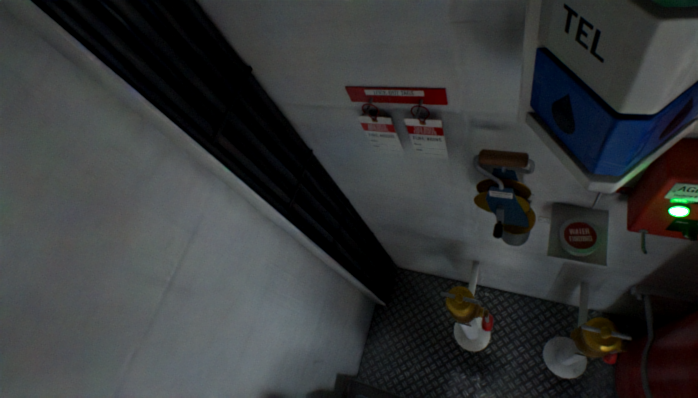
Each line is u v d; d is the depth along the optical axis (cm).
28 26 47.4
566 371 148.8
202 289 80.4
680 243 87.8
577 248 79.8
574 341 107.3
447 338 168.7
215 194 80.5
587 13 28.5
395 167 95.5
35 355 53.2
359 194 118.7
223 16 64.6
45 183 51.7
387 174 100.3
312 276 124.0
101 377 62.4
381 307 184.0
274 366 109.8
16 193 48.9
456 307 110.3
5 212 48.1
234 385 94.2
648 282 113.9
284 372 115.3
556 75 36.4
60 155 53.0
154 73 57.3
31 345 52.6
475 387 157.2
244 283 92.8
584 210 85.5
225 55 70.5
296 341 119.6
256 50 70.1
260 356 102.8
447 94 65.6
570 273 126.5
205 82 66.3
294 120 89.2
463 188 94.8
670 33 23.7
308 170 105.5
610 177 39.4
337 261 131.0
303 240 109.2
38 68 49.4
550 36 34.3
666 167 57.6
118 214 61.6
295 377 121.9
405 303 181.3
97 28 49.5
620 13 25.6
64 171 53.7
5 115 46.9
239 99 75.1
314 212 110.6
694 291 109.9
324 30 60.6
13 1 43.4
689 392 85.1
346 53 63.9
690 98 32.3
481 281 168.4
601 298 140.5
